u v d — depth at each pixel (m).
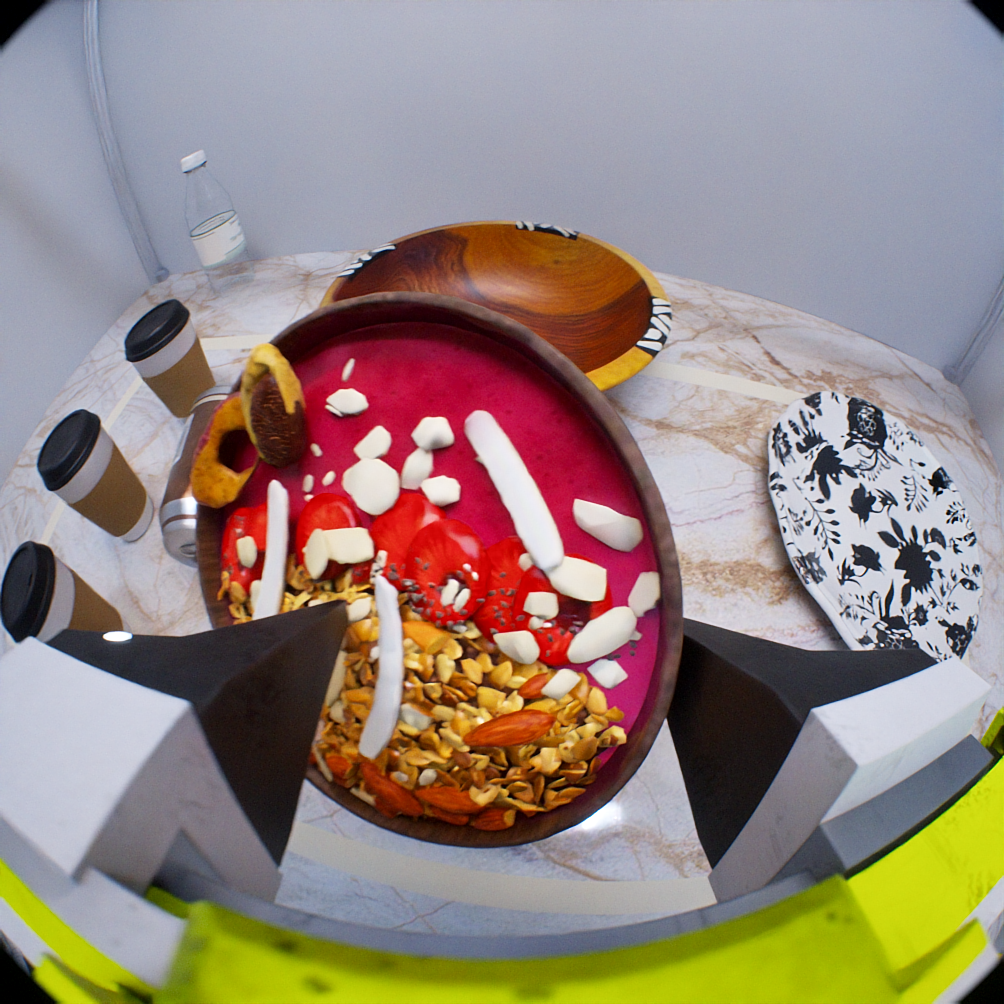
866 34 0.110
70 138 0.203
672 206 0.383
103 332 0.451
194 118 0.301
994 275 0.245
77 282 0.362
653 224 0.408
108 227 0.378
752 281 0.430
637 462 0.072
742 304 0.430
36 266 0.268
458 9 0.222
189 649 0.051
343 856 0.166
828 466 0.295
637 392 0.342
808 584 0.227
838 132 0.236
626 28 0.221
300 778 0.061
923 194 0.235
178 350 0.265
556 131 0.338
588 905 0.154
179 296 0.478
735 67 0.225
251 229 0.466
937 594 0.228
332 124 0.343
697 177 0.346
